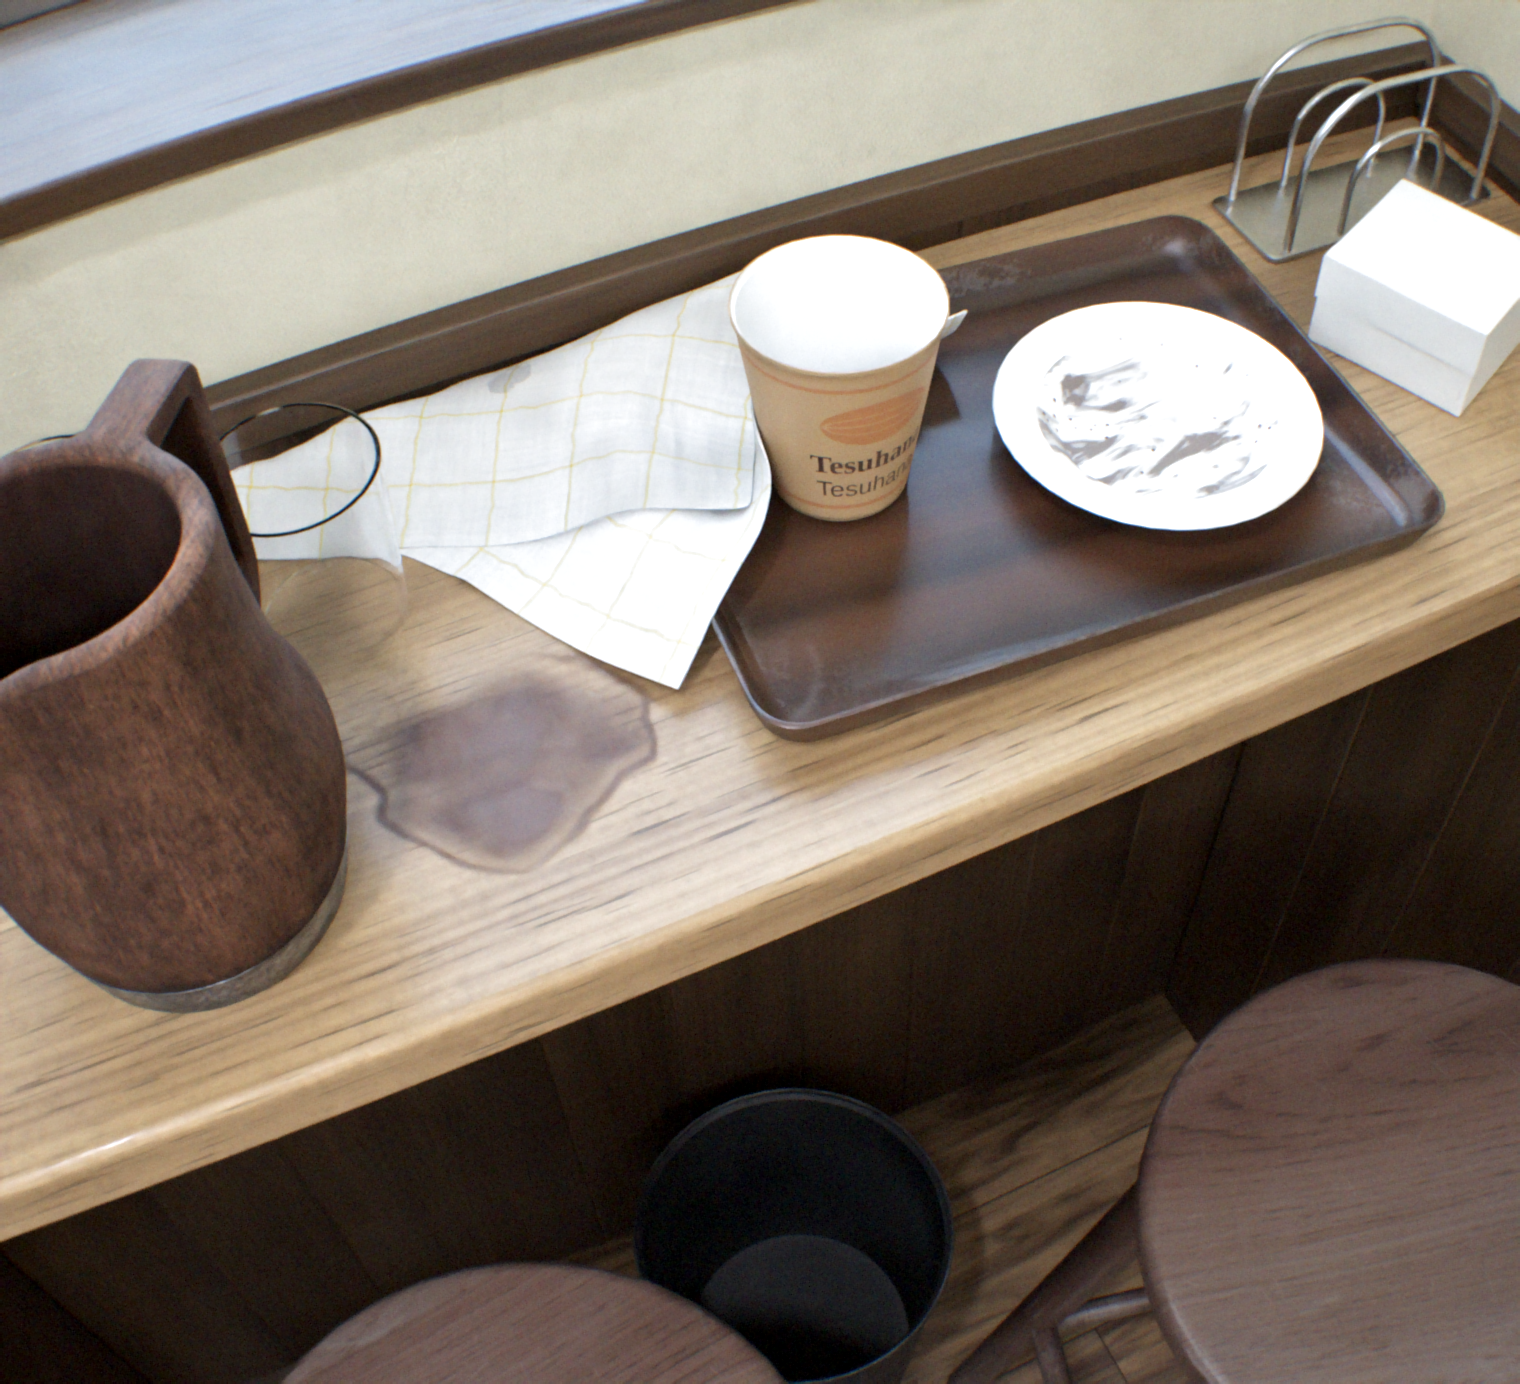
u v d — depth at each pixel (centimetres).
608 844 61.2
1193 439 72.0
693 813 61.9
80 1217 112.9
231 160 62.6
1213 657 65.8
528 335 75.2
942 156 80.0
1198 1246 79.5
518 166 70.4
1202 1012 160.3
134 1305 125.7
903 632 66.6
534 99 68.3
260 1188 120.3
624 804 62.2
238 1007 57.3
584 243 74.9
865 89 75.1
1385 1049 85.7
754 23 70.1
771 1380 76.1
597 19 65.1
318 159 65.9
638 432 70.7
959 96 77.7
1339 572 68.4
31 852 47.8
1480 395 74.9
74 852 47.8
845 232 78.7
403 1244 136.9
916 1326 121.6
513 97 67.8
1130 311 75.4
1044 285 79.2
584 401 72.2
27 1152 53.8
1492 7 81.6
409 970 58.1
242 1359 141.1
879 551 69.2
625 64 68.9
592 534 68.8
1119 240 79.5
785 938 126.0
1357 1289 77.9
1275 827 134.7
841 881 61.2
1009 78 78.1
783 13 70.3
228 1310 132.9
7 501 49.9
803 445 66.1
